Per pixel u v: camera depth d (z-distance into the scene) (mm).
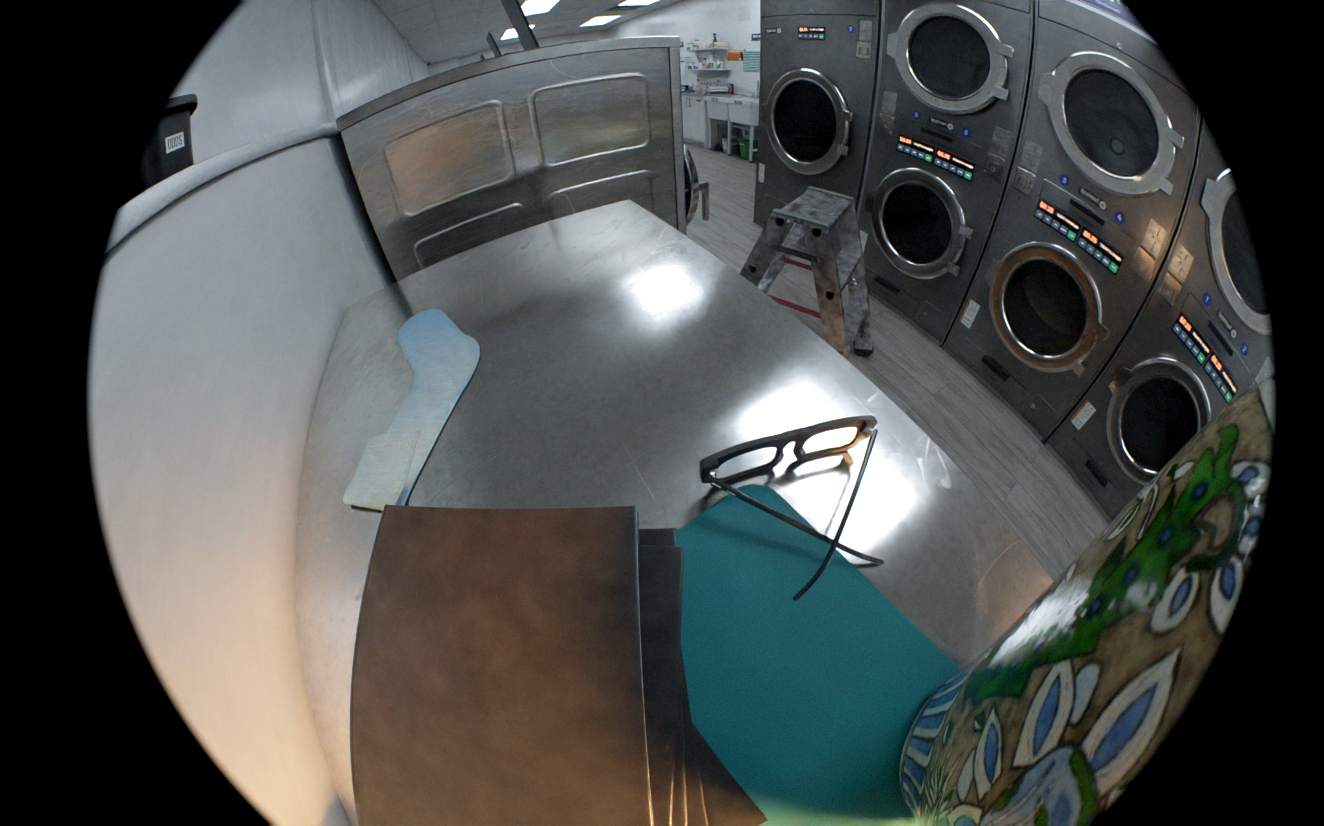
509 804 86
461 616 151
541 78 638
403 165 611
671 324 405
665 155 939
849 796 118
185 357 121
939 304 1733
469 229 815
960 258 1493
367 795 64
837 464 283
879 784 119
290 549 217
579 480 282
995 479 1272
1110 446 939
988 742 53
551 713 123
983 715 67
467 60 5609
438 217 748
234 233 192
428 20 2246
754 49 3715
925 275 1700
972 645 172
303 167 356
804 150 2451
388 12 1475
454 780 89
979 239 1345
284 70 411
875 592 209
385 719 103
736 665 187
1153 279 575
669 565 181
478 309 452
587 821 86
